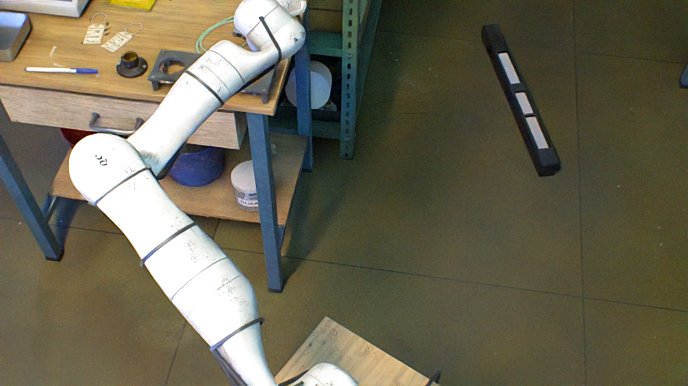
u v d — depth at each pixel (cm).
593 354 205.1
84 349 205.3
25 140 251.2
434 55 277.6
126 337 207.5
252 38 111.2
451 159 247.1
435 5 295.1
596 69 273.5
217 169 215.4
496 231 229.7
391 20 289.5
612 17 291.2
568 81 269.6
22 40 162.0
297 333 208.5
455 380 200.4
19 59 160.1
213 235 228.3
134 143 108.0
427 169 244.5
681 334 208.9
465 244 226.8
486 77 270.7
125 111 162.0
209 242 99.1
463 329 209.5
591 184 241.0
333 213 233.6
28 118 169.3
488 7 294.5
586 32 285.8
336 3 208.4
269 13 109.7
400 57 276.8
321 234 228.7
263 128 159.5
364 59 258.8
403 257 223.9
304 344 132.9
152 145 107.7
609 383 200.1
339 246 226.1
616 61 276.1
